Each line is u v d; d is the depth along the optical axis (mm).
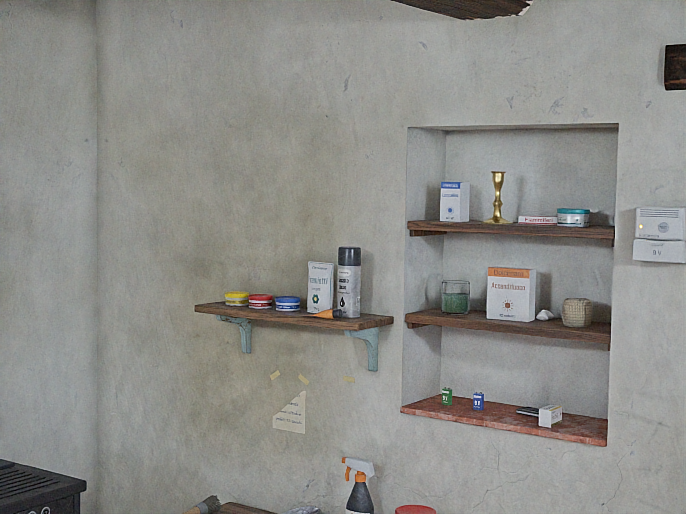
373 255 2962
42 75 3386
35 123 3373
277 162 3141
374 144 2939
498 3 2525
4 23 3256
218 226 3288
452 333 3080
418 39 2838
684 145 2443
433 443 2880
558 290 2880
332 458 3083
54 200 3456
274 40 3121
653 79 2476
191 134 3336
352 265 2872
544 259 2899
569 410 2881
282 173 3133
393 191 2911
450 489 2856
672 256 2428
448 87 2793
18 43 3303
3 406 3338
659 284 2494
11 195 3314
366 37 2935
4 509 2563
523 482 2729
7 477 2789
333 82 3009
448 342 3089
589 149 2807
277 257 3159
